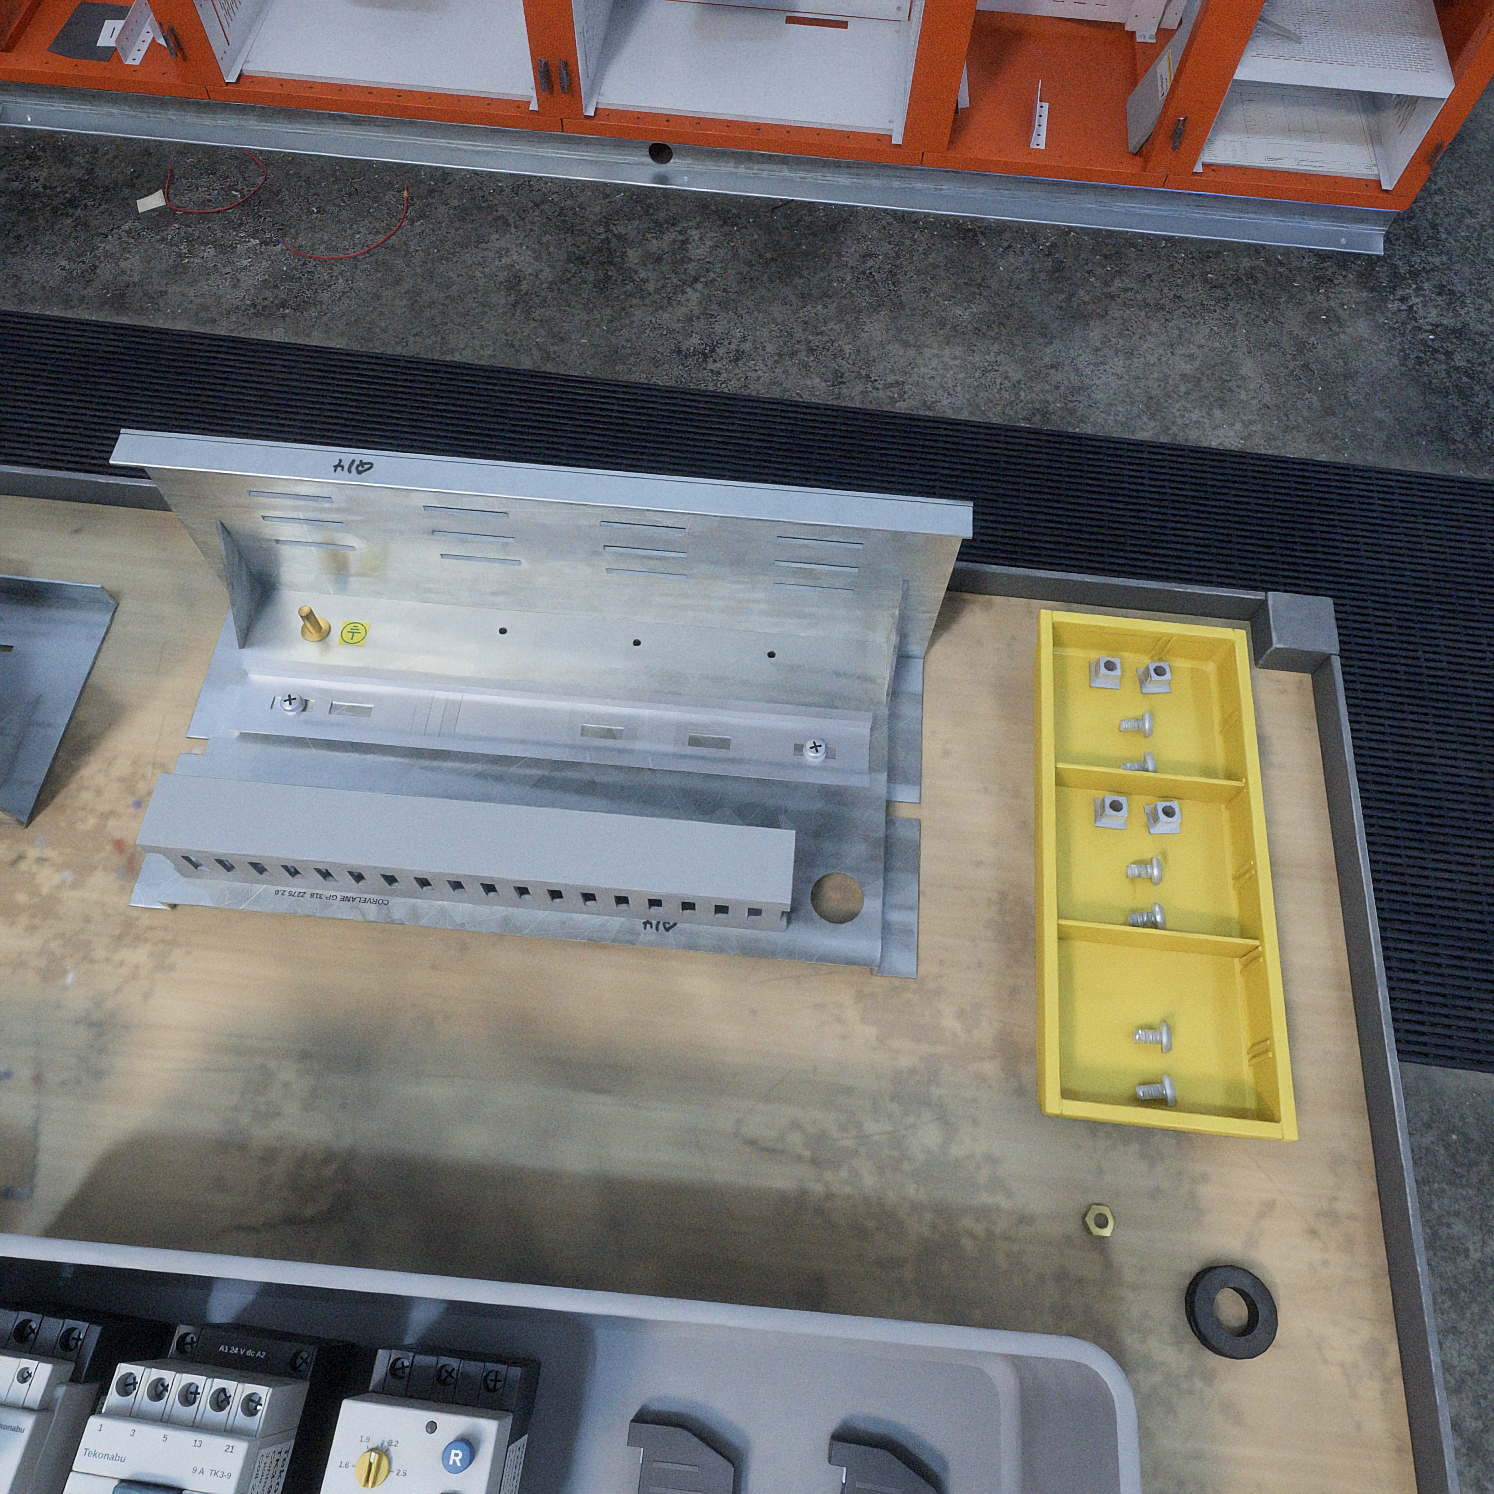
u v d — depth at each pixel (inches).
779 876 16.39
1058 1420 13.53
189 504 18.17
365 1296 15.65
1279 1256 16.32
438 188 76.85
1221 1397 15.53
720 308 72.68
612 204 76.60
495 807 16.75
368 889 17.60
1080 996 17.78
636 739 19.09
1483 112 83.16
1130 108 76.46
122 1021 17.35
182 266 73.09
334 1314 15.59
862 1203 16.49
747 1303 15.88
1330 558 64.85
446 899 17.71
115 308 71.36
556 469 16.63
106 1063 17.08
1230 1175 16.79
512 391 68.82
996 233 76.32
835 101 75.29
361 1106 16.90
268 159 77.67
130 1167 16.45
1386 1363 15.76
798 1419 15.19
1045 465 67.33
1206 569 64.28
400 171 77.49
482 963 17.89
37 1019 17.33
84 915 18.06
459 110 74.49
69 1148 16.54
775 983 17.86
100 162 77.12
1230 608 20.79
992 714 20.05
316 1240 16.09
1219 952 17.95
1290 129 75.13
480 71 75.71
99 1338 13.66
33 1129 16.64
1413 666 62.31
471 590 19.71
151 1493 11.80
